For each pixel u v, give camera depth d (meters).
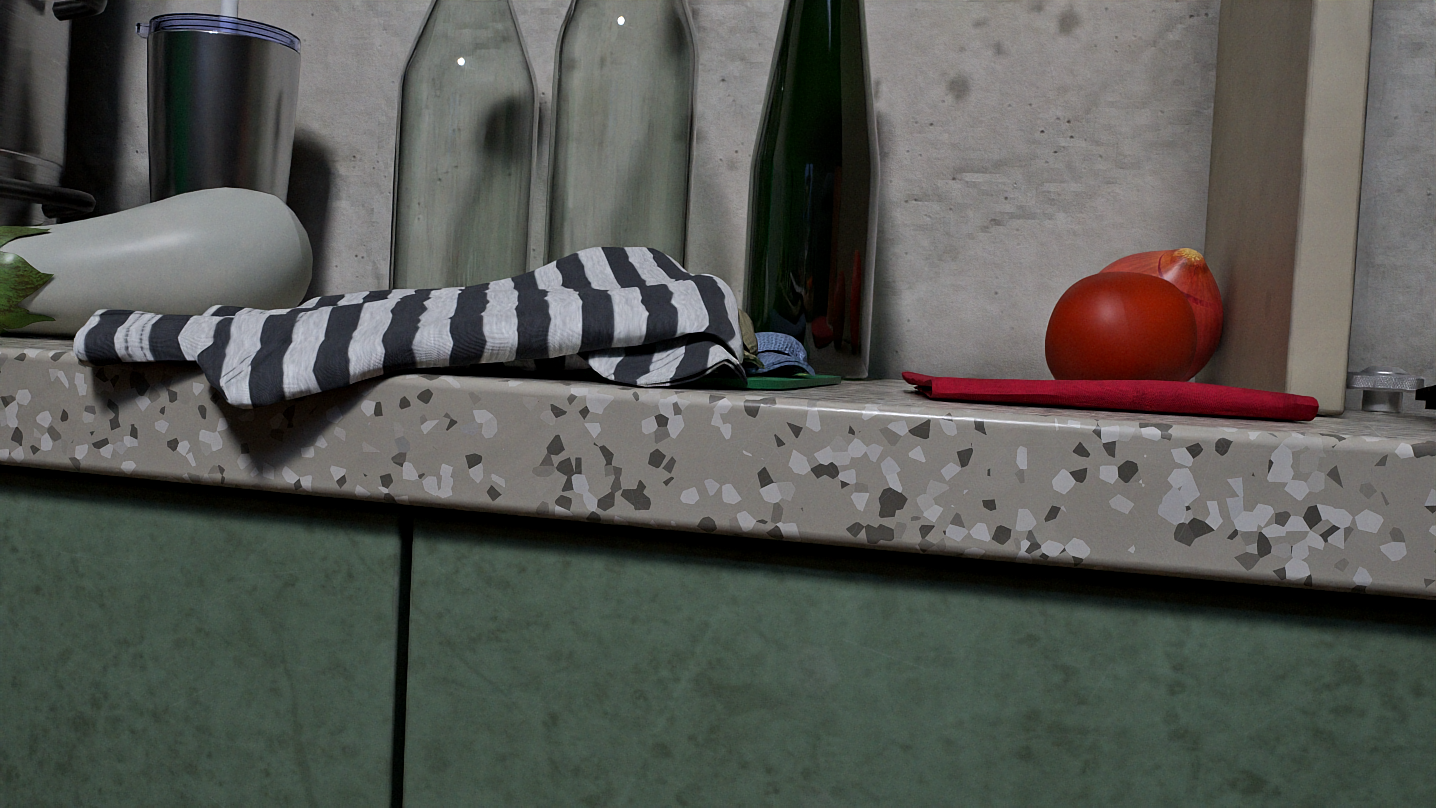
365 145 0.807
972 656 0.332
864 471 0.327
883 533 0.326
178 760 0.396
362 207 0.808
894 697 0.338
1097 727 0.325
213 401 0.375
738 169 0.745
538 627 0.363
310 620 0.382
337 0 0.808
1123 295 0.497
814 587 0.342
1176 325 0.496
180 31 0.679
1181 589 0.319
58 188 0.680
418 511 0.384
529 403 0.350
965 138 0.710
